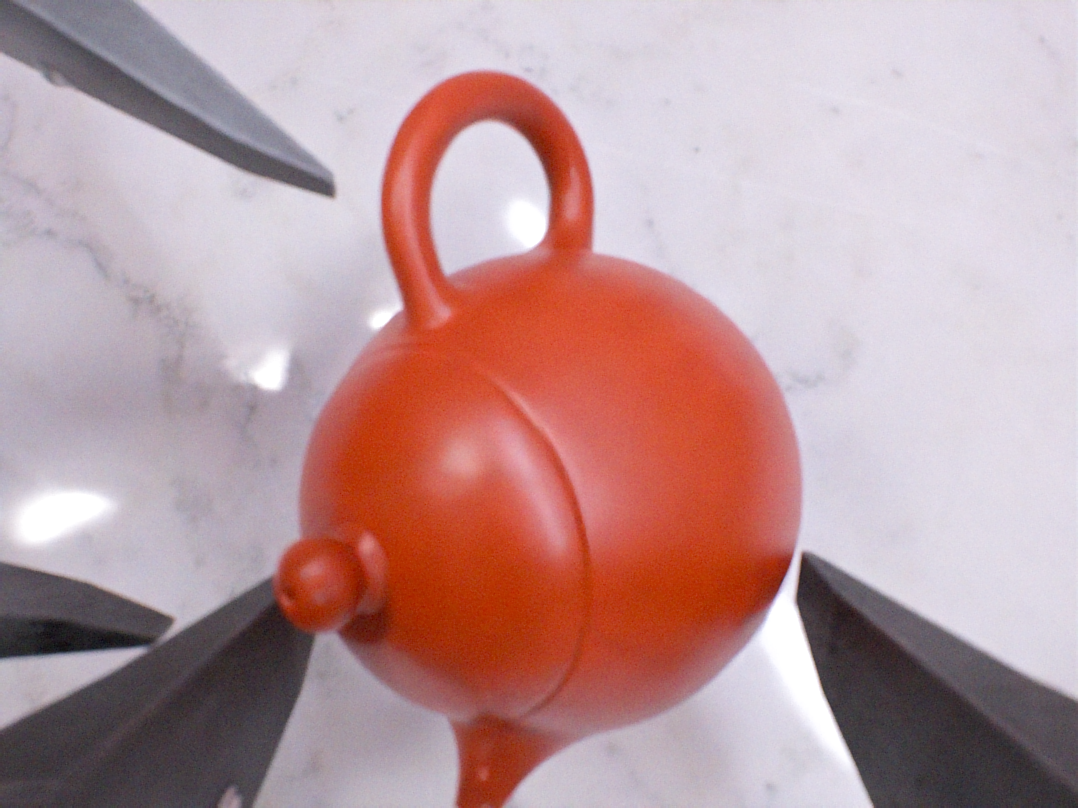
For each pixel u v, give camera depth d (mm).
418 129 102
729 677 192
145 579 203
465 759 112
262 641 103
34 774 70
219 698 93
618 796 187
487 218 222
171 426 212
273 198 226
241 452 210
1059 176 217
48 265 225
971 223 215
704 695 191
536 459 89
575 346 96
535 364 94
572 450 90
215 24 240
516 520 87
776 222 218
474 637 90
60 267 224
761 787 186
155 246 225
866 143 222
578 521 89
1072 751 71
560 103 229
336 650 197
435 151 103
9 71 240
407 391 95
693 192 221
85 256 225
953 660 87
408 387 95
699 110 227
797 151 223
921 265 213
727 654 105
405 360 99
